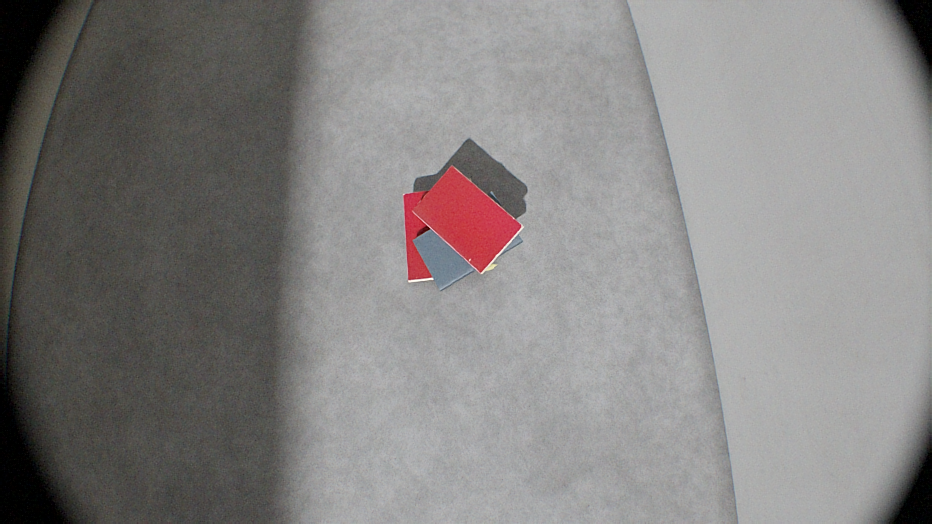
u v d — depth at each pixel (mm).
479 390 802
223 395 816
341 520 747
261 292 871
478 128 956
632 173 912
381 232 897
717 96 704
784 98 538
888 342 400
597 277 853
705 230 797
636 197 896
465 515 743
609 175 912
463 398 799
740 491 711
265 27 1070
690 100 801
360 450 780
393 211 909
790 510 568
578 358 811
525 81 986
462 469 765
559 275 857
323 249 891
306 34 1055
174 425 802
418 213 791
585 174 915
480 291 854
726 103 680
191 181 951
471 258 763
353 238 896
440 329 836
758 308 647
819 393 514
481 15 1046
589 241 874
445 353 823
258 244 901
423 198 794
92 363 841
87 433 799
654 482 744
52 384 830
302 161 951
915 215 356
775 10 524
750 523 676
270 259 890
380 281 868
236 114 996
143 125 1004
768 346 625
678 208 886
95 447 791
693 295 835
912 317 367
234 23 1081
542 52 1007
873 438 417
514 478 757
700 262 828
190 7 1112
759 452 654
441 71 1003
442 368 816
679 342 811
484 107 971
